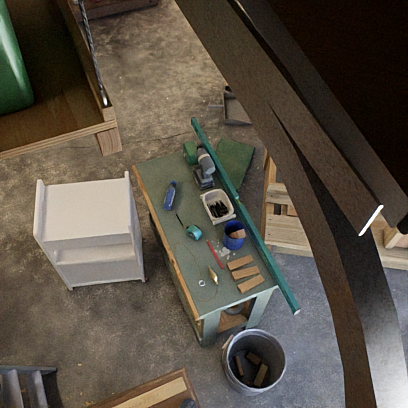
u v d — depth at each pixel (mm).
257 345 2485
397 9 496
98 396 2453
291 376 2521
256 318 2522
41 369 2366
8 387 2109
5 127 699
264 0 499
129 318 2688
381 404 432
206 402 2443
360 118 420
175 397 1668
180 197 2264
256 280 2020
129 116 3563
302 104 369
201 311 1948
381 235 2508
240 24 430
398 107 428
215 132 3484
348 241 404
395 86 441
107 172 3266
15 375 2138
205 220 2193
